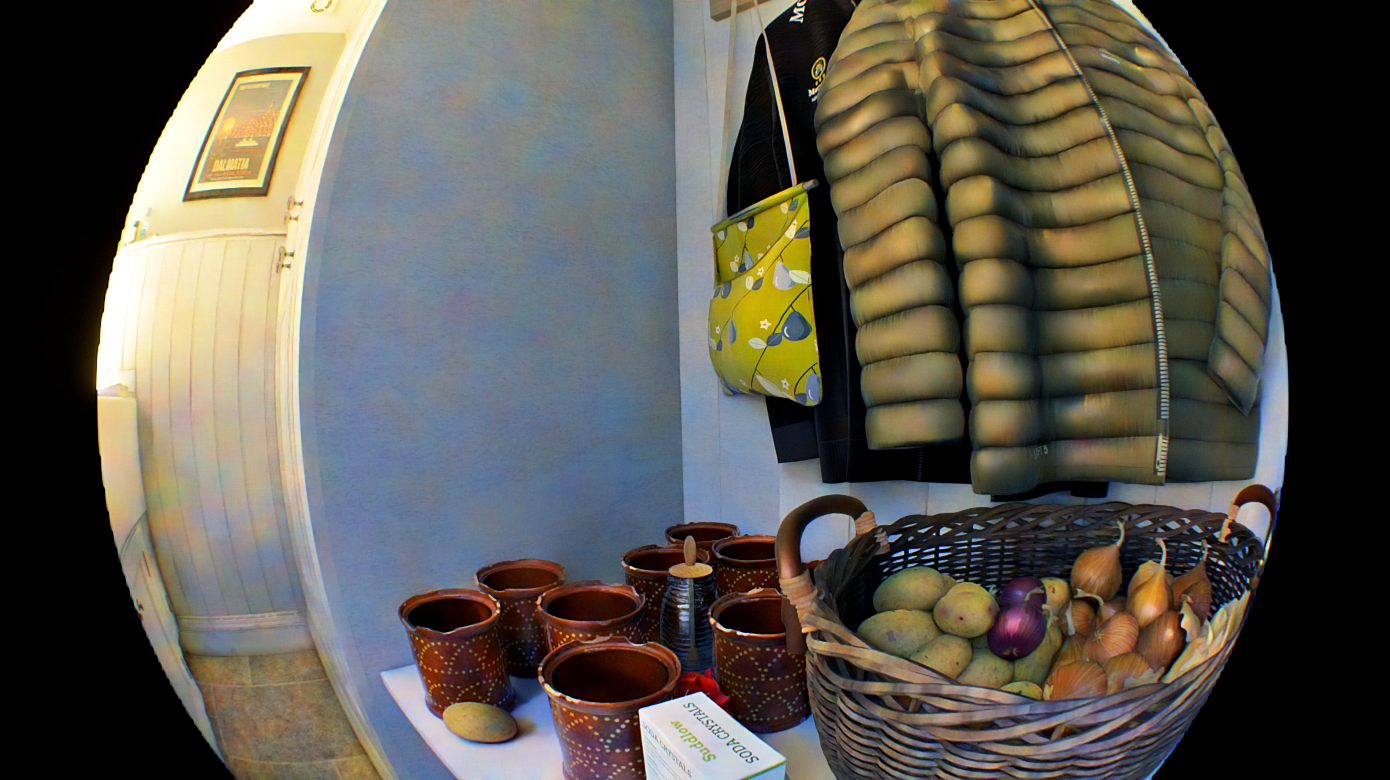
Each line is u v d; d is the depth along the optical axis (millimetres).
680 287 988
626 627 520
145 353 703
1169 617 216
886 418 519
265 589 1096
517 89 691
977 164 456
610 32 832
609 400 866
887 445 518
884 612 442
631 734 350
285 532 1201
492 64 646
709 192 932
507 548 708
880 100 529
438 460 630
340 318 517
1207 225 304
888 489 736
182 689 277
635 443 911
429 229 608
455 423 652
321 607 676
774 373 713
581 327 819
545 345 767
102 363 377
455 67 595
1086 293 444
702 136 936
